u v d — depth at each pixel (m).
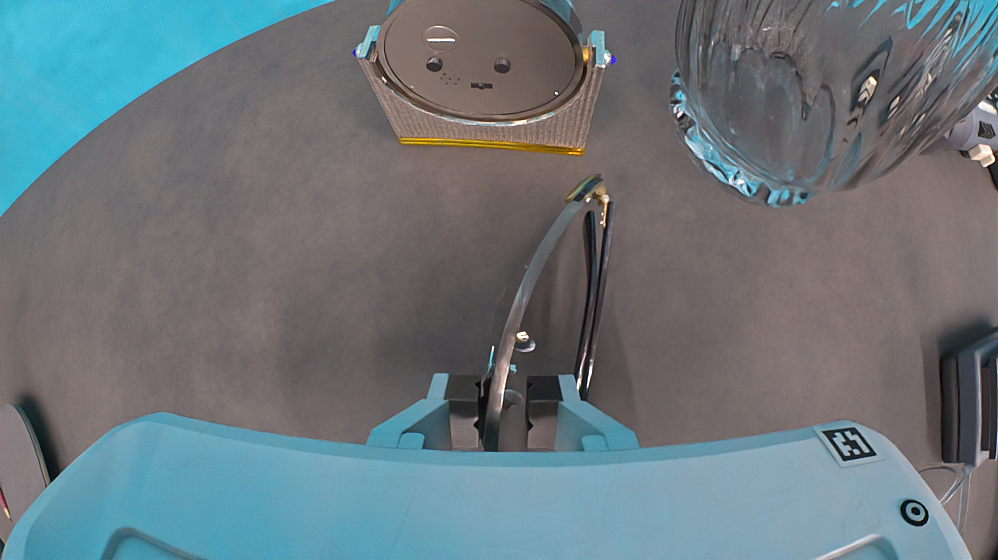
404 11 0.111
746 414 0.164
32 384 0.182
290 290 0.184
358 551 0.055
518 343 0.138
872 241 0.176
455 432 0.117
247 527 0.055
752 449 0.075
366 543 0.056
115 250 0.197
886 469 0.060
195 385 0.177
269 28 0.223
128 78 0.212
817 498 0.058
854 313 0.169
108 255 0.196
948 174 0.182
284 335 0.180
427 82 0.149
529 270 0.115
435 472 0.074
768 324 0.171
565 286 0.179
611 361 0.172
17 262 0.206
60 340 0.187
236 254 0.190
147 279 0.191
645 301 0.176
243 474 0.067
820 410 0.161
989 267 0.166
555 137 0.177
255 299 0.184
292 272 0.186
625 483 0.070
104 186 0.209
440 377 0.124
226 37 0.228
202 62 0.223
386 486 0.069
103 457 0.057
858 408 0.159
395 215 0.189
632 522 0.061
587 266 0.152
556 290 0.179
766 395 0.165
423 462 0.076
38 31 0.112
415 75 0.145
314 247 0.188
